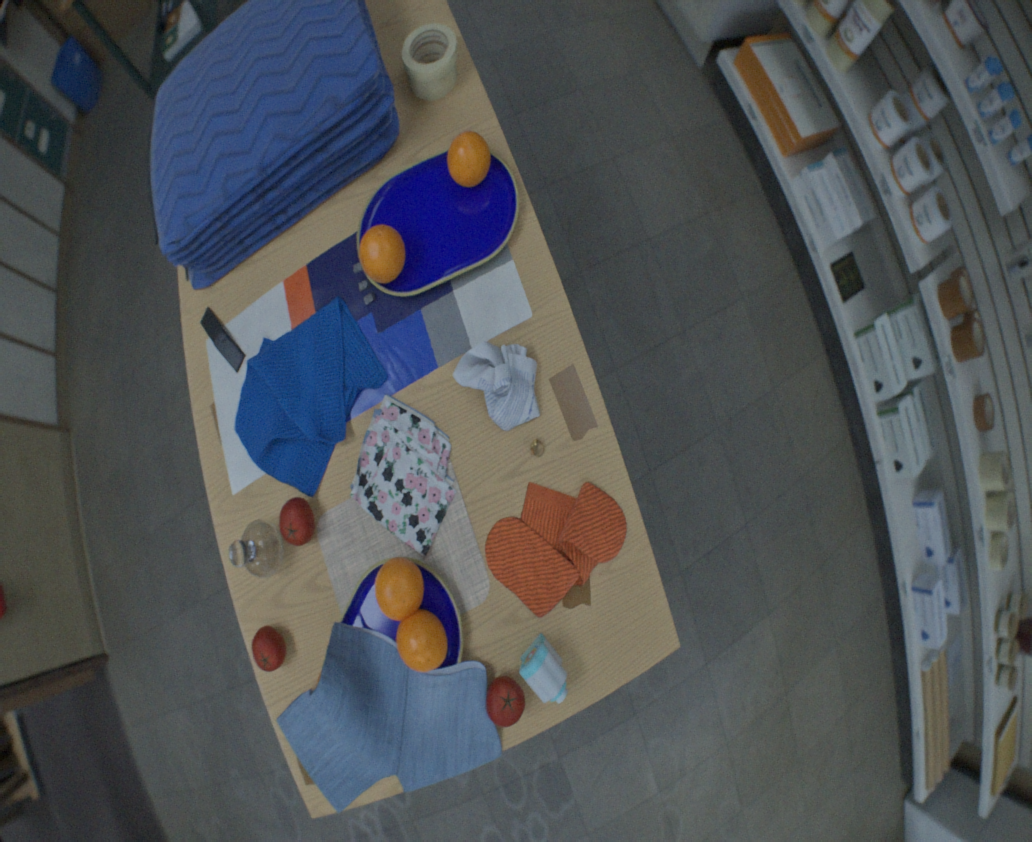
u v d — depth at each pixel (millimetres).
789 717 1296
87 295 1441
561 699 570
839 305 1252
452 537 652
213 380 674
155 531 1338
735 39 1592
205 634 1304
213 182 551
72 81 1318
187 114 558
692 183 1496
